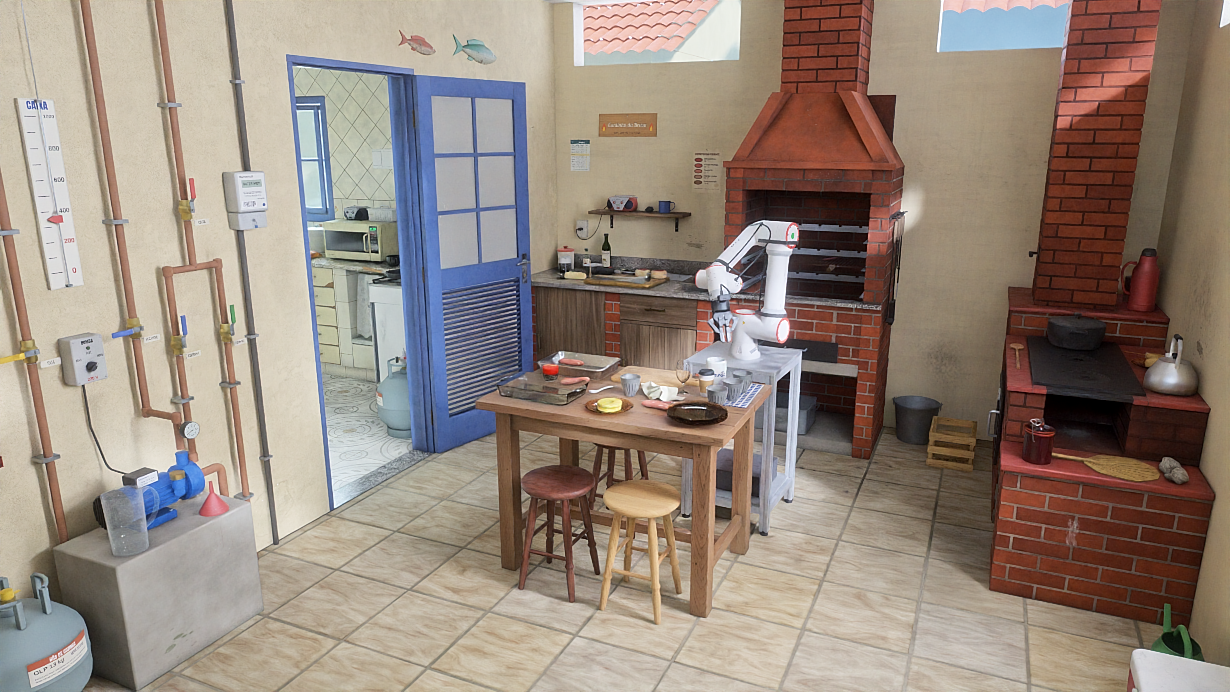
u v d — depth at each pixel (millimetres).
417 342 4590
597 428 3138
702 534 3036
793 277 5100
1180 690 2151
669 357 5030
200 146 3155
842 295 5008
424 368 4626
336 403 5623
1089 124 3904
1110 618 3119
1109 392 3241
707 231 5373
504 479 3362
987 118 4554
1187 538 2964
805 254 5003
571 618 3117
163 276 3024
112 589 2621
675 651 2919
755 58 4998
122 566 2606
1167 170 4266
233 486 3461
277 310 3582
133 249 2949
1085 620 3106
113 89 2824
